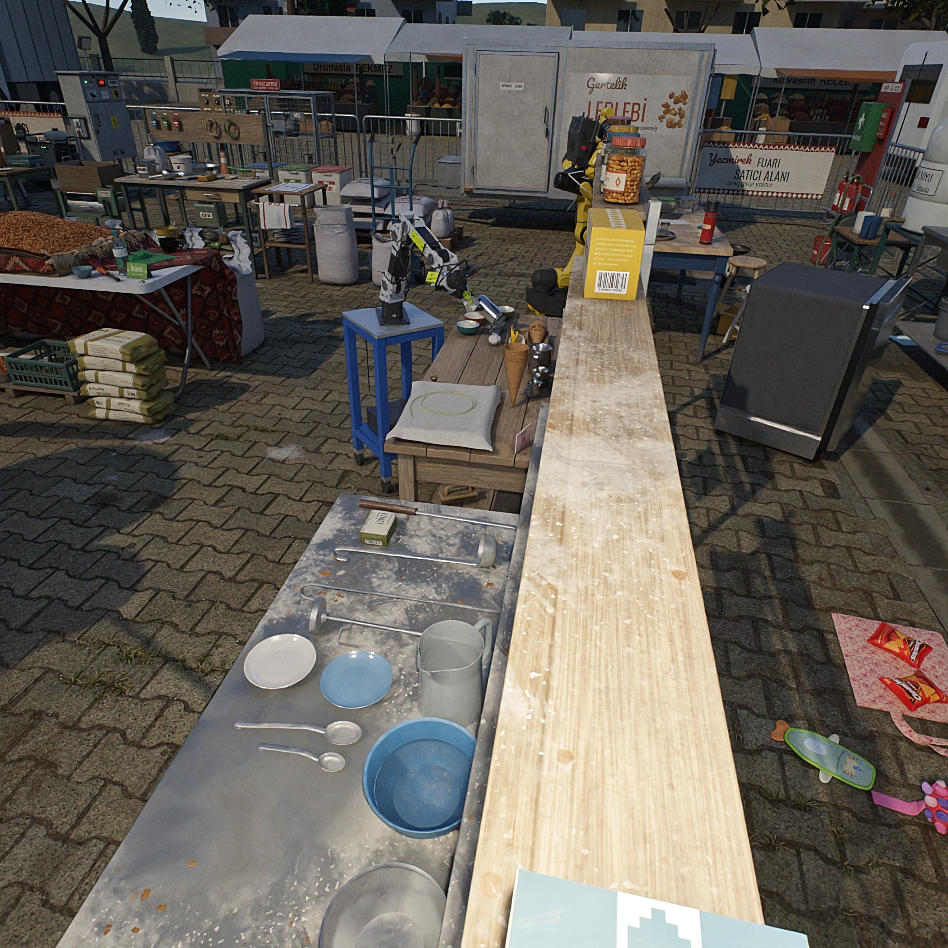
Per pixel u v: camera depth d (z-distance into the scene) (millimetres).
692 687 346
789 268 3372
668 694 342
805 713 2010
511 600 829
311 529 2743
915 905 1548
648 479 524
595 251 908
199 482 3033
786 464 3312
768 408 3341
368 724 1013
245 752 966
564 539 453
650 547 448
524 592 406
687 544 452
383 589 1276
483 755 640
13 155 6059
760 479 3184
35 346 3801
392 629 1154
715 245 4120
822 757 1864
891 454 3431
